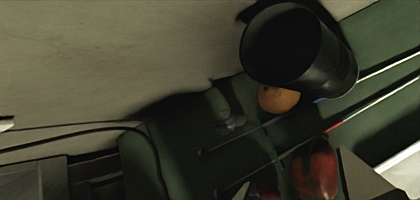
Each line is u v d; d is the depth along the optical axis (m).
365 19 0.497
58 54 0.248
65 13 0.211
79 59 0.268
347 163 0.111
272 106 0.419
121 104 0.401
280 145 0.460
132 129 0.460
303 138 0.457
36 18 0.203
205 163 0.472
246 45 0.308
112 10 0.231
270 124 0.465
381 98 0.448
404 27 0.481
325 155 0.384
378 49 0.478
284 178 0.445
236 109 0.489
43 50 0.235
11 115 0.299
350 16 0.503
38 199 0.417
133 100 0.407
